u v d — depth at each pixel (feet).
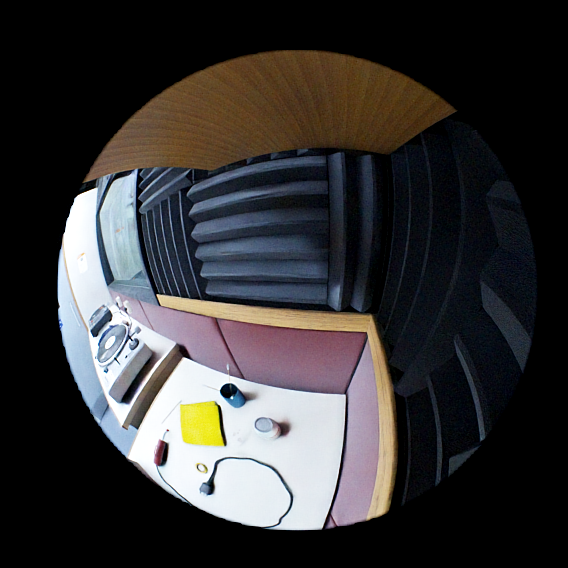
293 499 0.302
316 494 0.352
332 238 0.884
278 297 1.074
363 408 0.804
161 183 0.798
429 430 0.194
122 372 0.761
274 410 1.210
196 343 1.667
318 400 1.297
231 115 0.174
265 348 1.370
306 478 0.538
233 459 0.663
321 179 0.738
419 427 0.235
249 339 1.353
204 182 0.797
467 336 0.189
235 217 0.913
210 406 1.128
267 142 0.402
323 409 1.201
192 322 1.460
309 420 1.106
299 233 0.914
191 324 1.485
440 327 0.304
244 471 0.561
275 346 1.327
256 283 1.132
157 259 1.187
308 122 0.267
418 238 0.474
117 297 2.132
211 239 1.019
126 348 1.096
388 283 0.774
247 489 0.362
